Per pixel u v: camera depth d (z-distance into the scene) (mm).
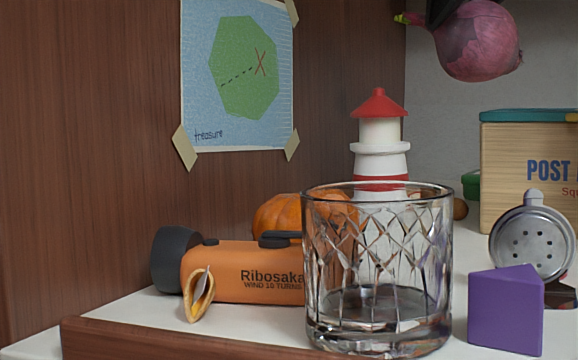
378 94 635
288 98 748
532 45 1005
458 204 738
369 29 980
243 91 661
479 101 1054
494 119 654
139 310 473
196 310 453
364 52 962
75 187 463
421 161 1104
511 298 369
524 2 1011
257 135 688
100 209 486
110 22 490
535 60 1001
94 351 367
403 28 1128
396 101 1098
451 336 403
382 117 624
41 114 433
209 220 615
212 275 443
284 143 741
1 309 413
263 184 704
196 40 587
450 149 1075
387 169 625
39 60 430
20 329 419
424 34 1119
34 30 425
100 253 486
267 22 701
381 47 1028
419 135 1113
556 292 472
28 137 424
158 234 497
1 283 410
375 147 620
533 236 461
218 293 477
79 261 467
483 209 669
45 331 433
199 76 593
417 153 1111
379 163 625
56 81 444
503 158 655
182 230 501
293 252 470
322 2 828
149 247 537
